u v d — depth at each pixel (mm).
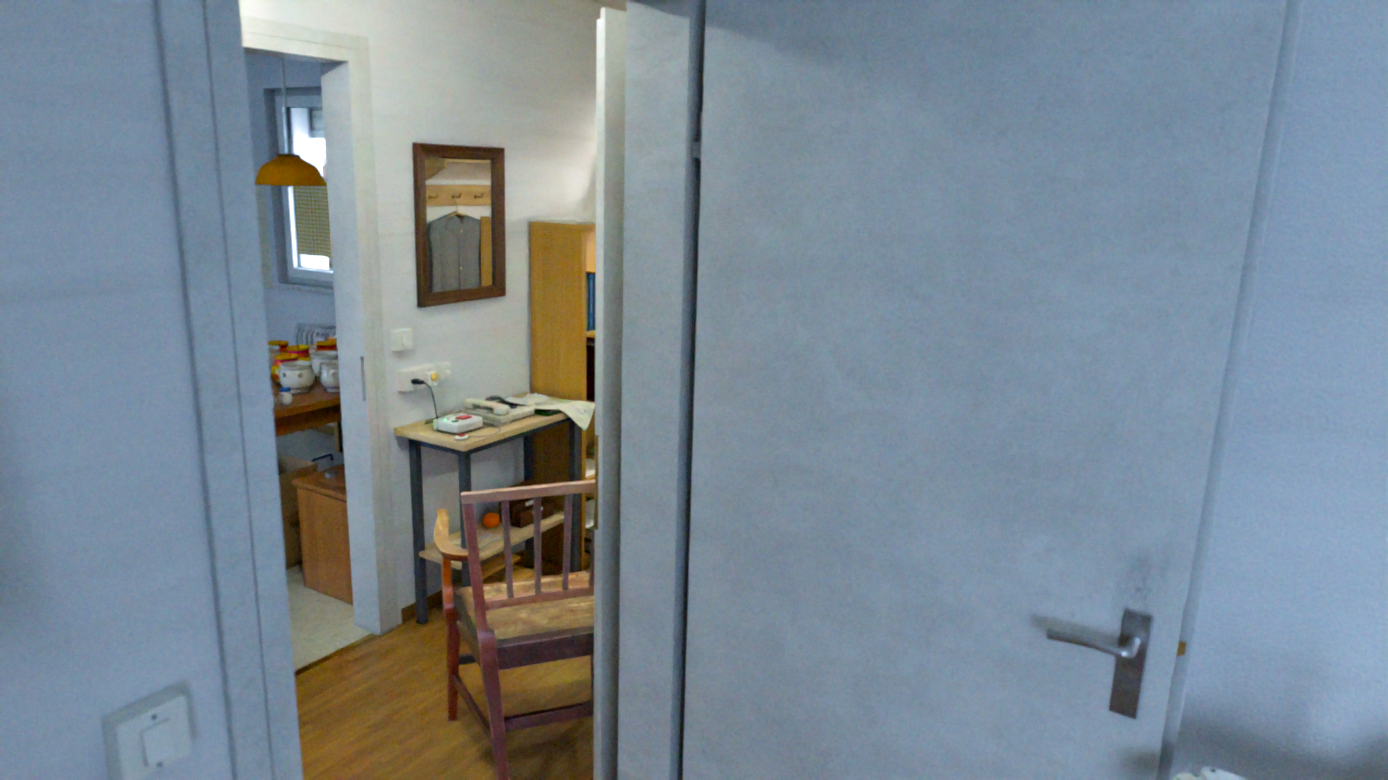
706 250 1730
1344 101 1306
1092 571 1444
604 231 2022
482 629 2434
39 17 819
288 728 1148
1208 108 1248
